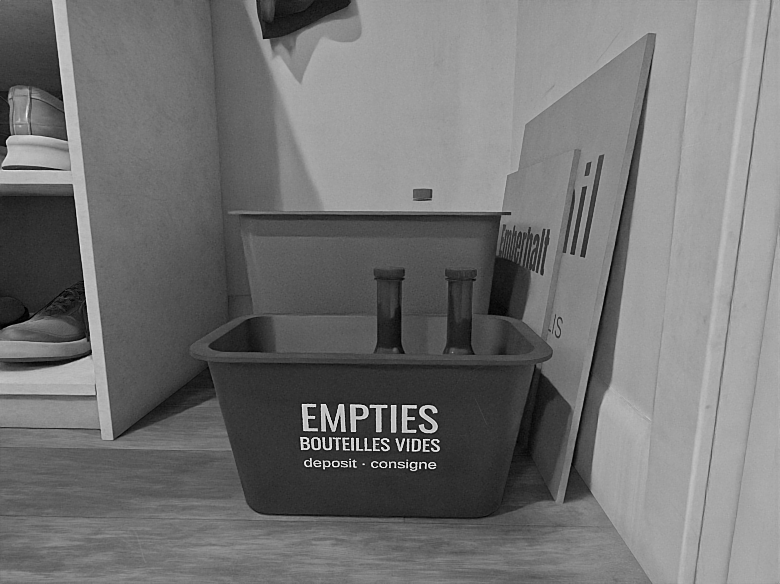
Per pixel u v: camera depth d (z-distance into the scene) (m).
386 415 0.403
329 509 0.435
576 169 0.511
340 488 0.427
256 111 0.909
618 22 0.454
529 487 0.489
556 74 0.641
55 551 0.393
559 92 0.627
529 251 0.637
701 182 0.306
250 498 0.438
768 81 0.269
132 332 0.624
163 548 0.397
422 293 0.571
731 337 0.296
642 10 0.408
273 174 0.929
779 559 0.278
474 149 0.912
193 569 0.374
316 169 0.926
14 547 0.398
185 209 0.771
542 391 0.539
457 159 0.916
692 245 0.315
